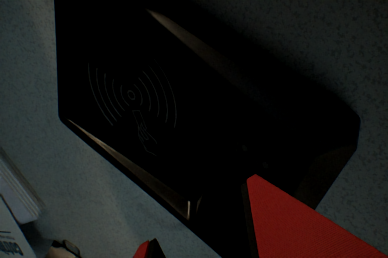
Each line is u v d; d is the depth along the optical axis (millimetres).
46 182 236
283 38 118
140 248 91
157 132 146
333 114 111
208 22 121
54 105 193
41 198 249
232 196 132
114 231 227
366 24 105
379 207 131
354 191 133
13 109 212
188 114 134
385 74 109
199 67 114
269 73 114
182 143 142
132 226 215
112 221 222
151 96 138
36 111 203
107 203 216
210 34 117
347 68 113
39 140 216
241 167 123
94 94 153
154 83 134
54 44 170
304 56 117
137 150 157
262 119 110
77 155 206
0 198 250
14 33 180
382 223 134
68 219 246
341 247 57
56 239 268
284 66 118
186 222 154
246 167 122
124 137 157
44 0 160
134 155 160
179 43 114
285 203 73
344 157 111
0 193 249
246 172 123
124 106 148
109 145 164
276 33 118
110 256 244
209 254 192
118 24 129
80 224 242
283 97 110
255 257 67
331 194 138
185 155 145
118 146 162
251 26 121
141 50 129
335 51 112
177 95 132
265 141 113
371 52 108
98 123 161
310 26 112
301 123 108
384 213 131
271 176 118
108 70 142
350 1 104
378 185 127
